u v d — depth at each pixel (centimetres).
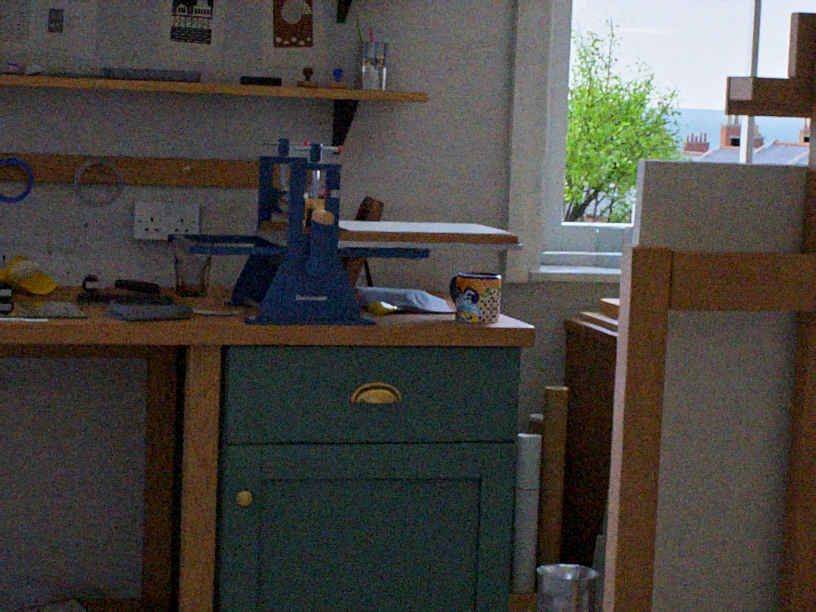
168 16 432.3
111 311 379.4
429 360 386.1
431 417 387.6
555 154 475.2
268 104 440.7
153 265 438.0
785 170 190.9
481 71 453.2
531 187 457.9
